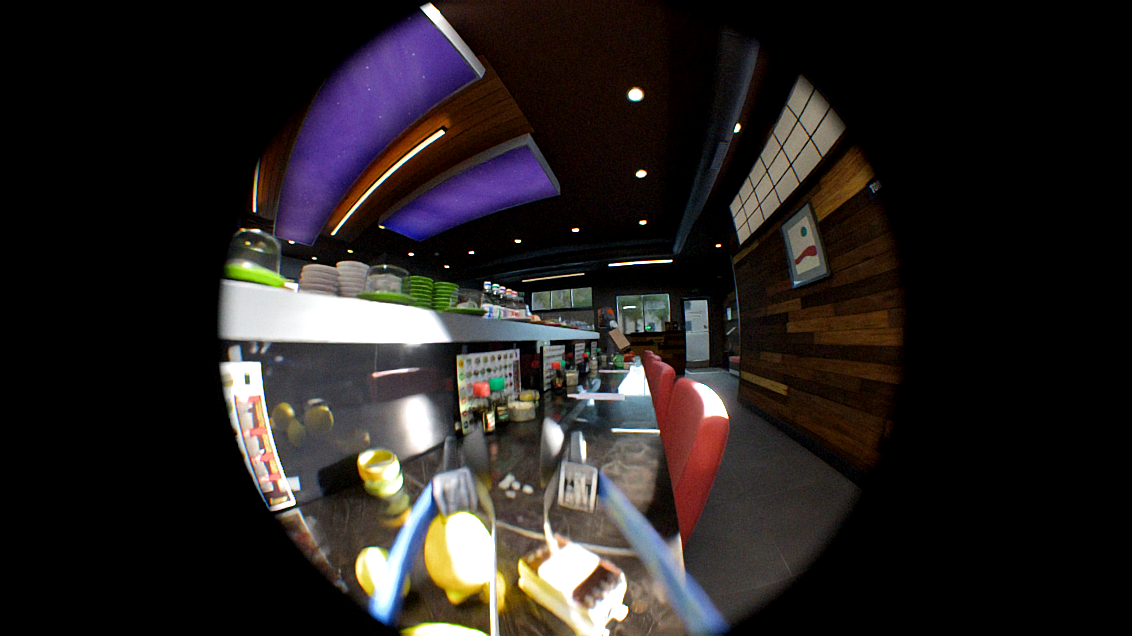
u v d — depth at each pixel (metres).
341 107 0.554
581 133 1.667
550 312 7.208
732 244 2.425
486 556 0.127
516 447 0.470
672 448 0.598
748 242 1.926
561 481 0.090
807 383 1.066
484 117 1.360
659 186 2.438
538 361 1.020
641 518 0.225
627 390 1.021
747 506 0.689
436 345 0.470
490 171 1.843
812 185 0.744
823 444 0.737
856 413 0.500
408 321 0.376
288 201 1.048
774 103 0.683
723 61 0.508
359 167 1.237
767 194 1.300
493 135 1.601
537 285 7.416
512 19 0.490
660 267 5.911
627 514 0.061
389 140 1.100
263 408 0.098
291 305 0.156
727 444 1.425
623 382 1.218
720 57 0.497
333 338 0.225
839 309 0.736
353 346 0.272
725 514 0.701
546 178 2.041
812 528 0.308
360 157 1.128
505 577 0.133
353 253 3.499
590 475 0.086
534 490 0.309
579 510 0.257
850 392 0.588
